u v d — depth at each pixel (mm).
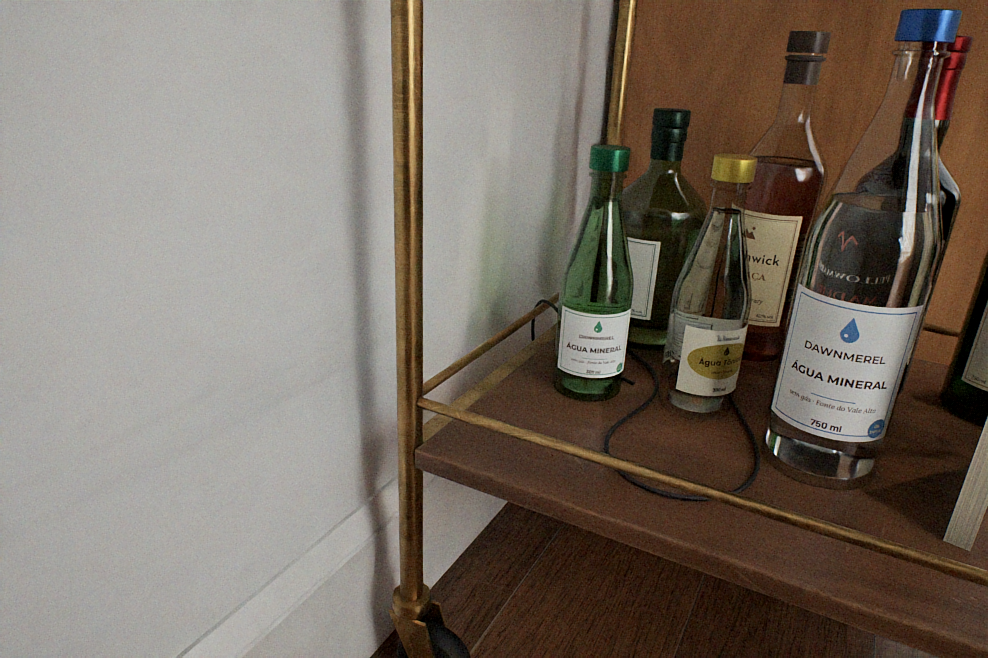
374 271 530
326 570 538
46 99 296
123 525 378
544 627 667
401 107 412
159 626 417
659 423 552
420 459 501
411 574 548
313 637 539
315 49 427
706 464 499
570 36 751
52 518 341
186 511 416
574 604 696
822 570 400
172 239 366
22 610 337
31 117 293
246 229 410
